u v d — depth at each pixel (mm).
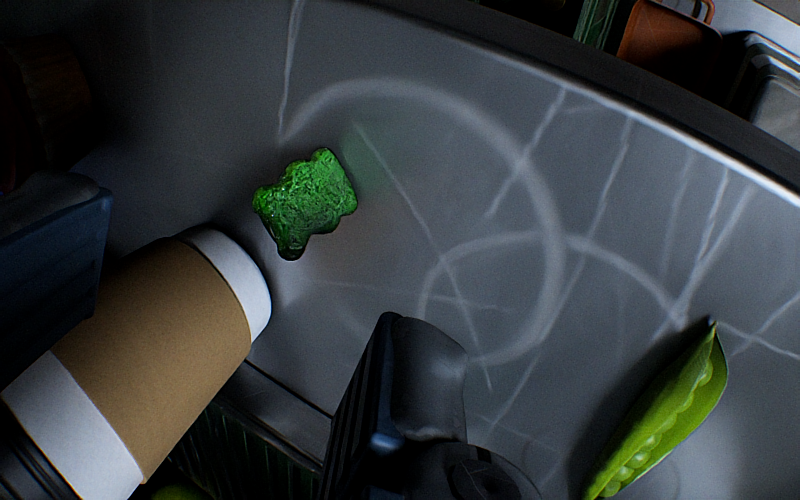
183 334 141
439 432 55
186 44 140
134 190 196
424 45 106
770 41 551
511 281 127
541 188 110
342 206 131
